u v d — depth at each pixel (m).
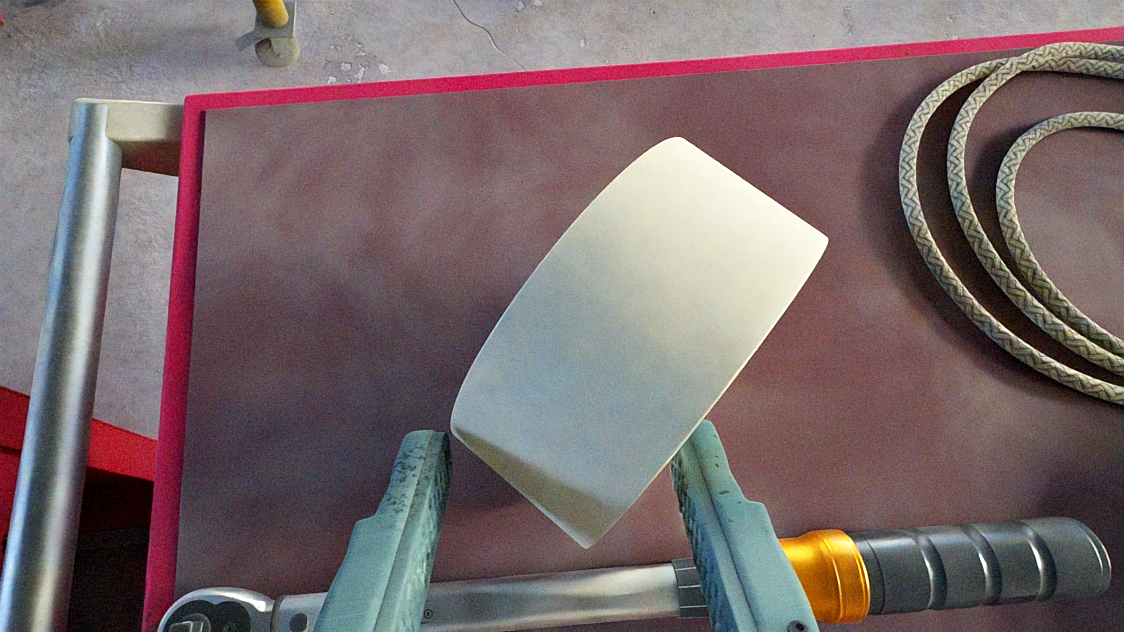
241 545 0.221
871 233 0.287
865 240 0.286
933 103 0.310
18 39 1.236
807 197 0.292
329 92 0.298
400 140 0.288
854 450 0.249
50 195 1.117
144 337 1.035
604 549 0.229
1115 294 0.284
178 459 0.232
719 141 0.301
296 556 0.221
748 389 0.255
